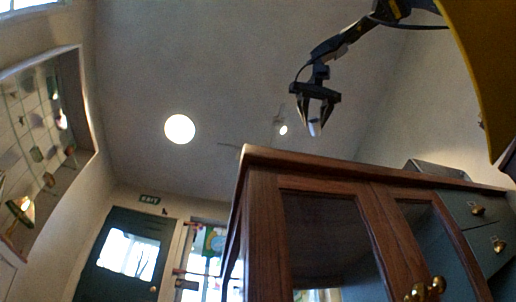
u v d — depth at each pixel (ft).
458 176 1.781
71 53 3.499
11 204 2.299
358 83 6.011
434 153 3.910
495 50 0.428
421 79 4.446
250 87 6.147
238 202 1.472
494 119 0.627
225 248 1.880
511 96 0.533
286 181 1.185
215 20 4.964
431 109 4.096
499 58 0.442
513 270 0.750
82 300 4.015
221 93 6.241
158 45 5.264
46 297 2.961
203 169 7.991
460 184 1.515
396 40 5.076
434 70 3.937
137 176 8.239
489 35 0.400
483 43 0.429
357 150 7.511
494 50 0.430
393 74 5.690
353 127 6.956
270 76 5.951
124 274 5.349
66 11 3.125
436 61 3.834
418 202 1.276
